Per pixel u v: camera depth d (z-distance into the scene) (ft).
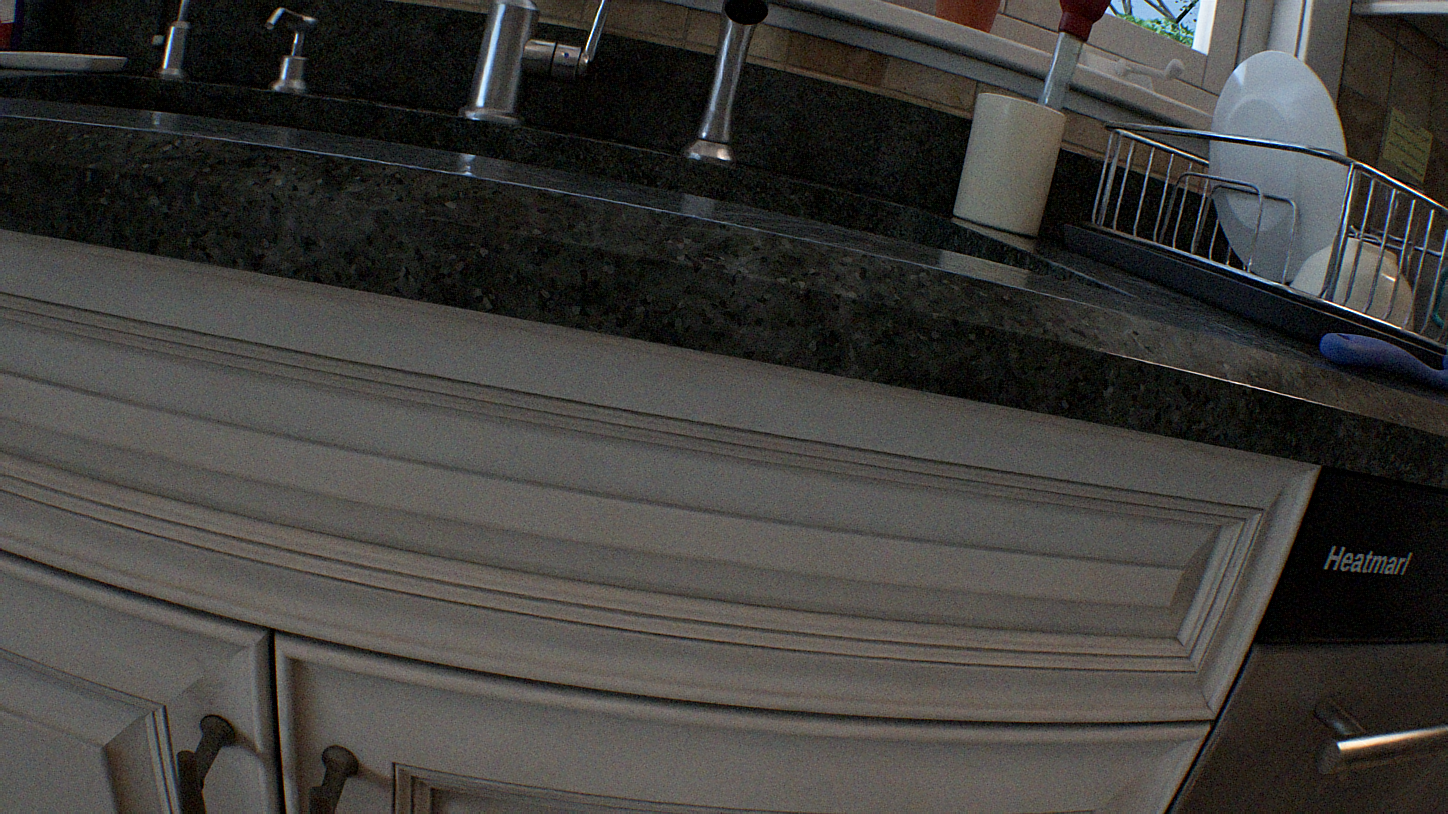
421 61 2.764
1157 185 3.201
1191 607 1.347
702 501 1.162
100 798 1.168
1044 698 1.323
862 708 1.258
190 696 1.137
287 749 1.166
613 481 1.143
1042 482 1.199
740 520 1.160
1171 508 1.260
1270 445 1.127
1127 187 3.188
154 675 1.122
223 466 1.052
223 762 1.183
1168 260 2.092
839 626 1.238
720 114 2.690
